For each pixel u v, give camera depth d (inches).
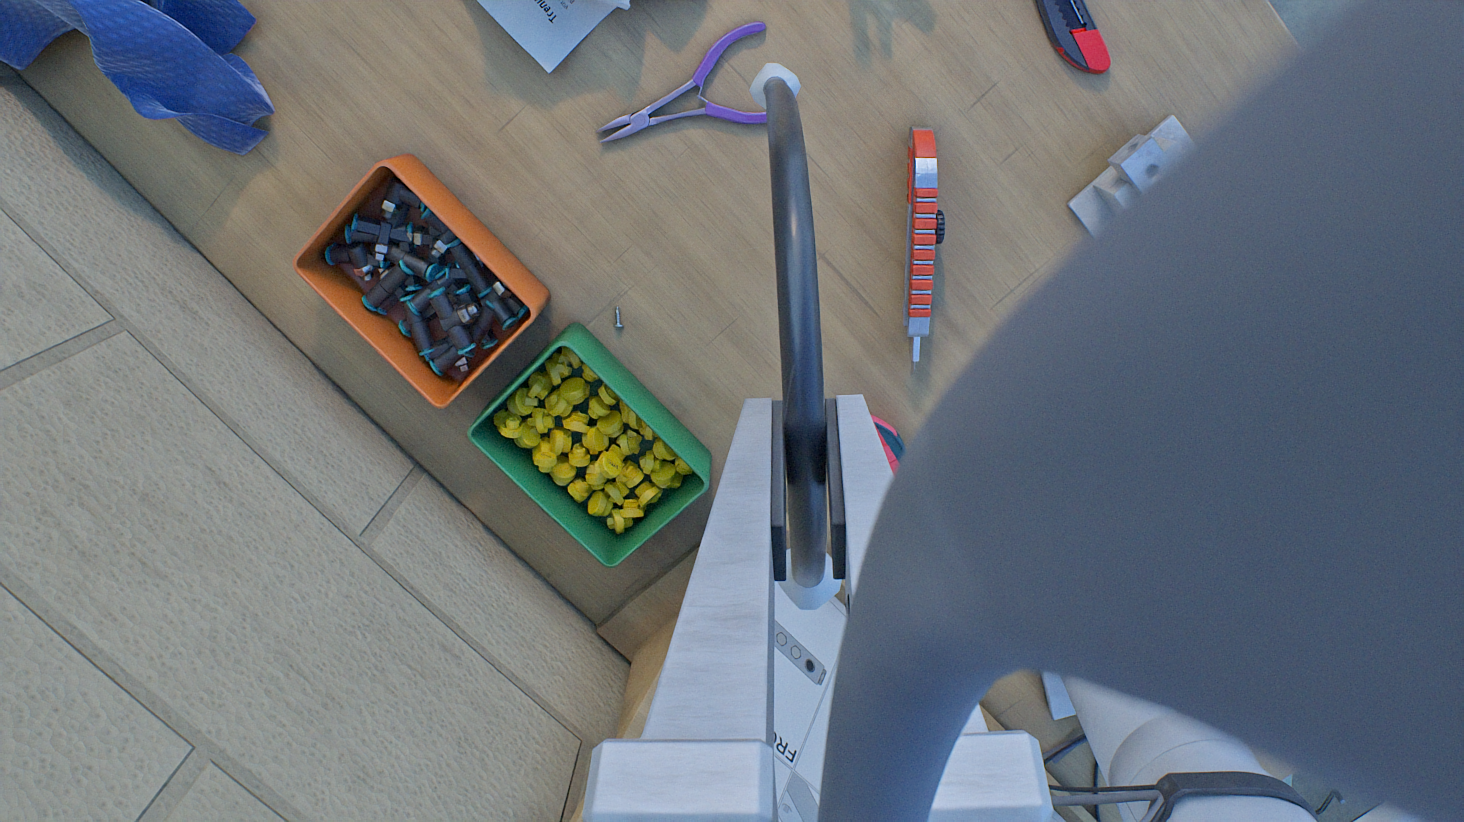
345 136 25.34
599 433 27.16
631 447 27.06
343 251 25.52
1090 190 24.75
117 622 16.97
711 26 24.05
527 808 22.26
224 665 18.29
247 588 20.11
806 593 8.32
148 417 21.02
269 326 27.14
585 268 26.32
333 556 22.98
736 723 4.62
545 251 26.21
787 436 6.65
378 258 25.52
